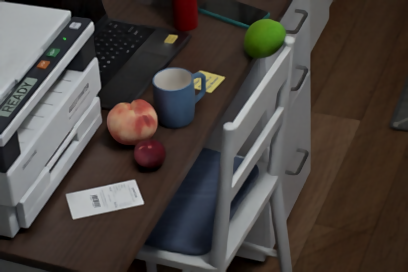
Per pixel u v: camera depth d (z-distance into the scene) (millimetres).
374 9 3982
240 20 2563
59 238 2029
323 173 3267
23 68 2046
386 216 3084
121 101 2342
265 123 2711
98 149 2236
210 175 2568
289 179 2977
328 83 3637
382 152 3318
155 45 2506
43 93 2033
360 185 3205
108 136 2268
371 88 3591
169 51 2481
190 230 2421
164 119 2261
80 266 1963
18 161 1982
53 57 2082
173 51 2479
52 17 2181
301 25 2718
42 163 2067
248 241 2931
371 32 3861
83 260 1975
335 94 3584
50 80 2052
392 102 3517
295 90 2781
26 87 2011
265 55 2401
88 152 2231
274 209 2623
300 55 2887
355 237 3028
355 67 3697
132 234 2019
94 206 2091
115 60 2471
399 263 2926
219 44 2508
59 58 2081
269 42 2367
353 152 3333
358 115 3480
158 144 2157
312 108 3535
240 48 2486
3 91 1991
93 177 2165
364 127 3427
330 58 3755
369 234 3033
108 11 2671
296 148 2993
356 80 3635
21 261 2006
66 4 2499
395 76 3632
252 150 2348
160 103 2242
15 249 2015
